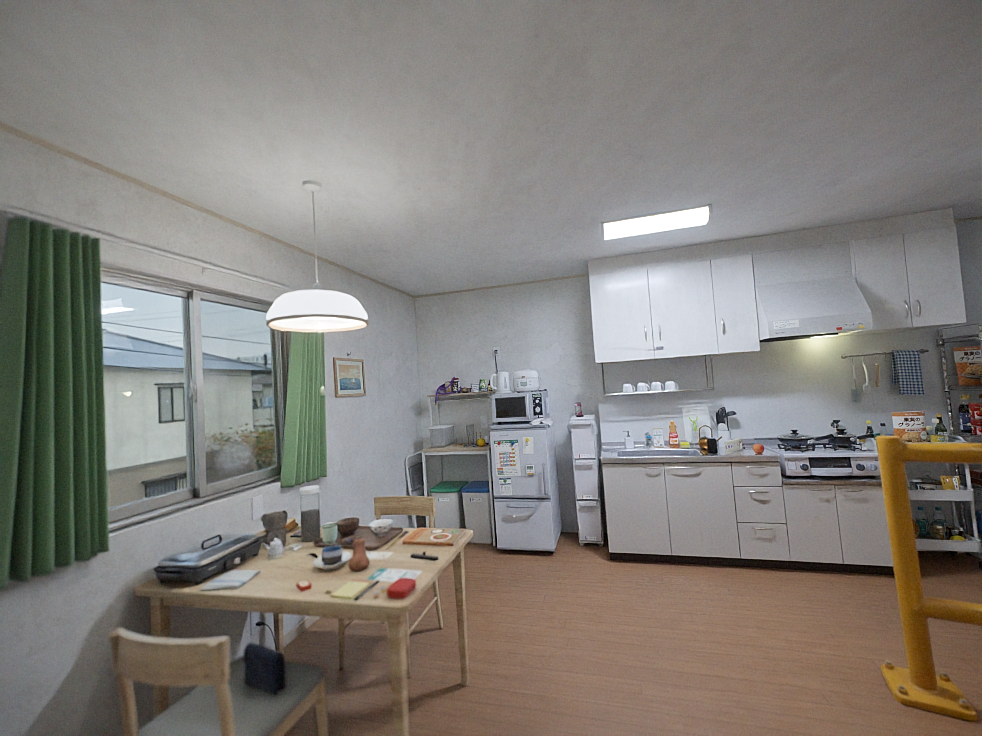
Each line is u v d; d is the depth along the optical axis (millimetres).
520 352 4197
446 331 4411
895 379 3283
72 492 1520
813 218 2959
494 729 1795
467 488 3930
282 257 2707
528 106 1555
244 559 1910
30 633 1472
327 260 3125
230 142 1663
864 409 3345
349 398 3274
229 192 2051
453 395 4372
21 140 1546
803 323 2989
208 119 1524
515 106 1550
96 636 1644
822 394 3419
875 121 1829
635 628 2436
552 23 1210
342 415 3174
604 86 1479
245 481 2379
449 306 4409
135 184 1893
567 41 1276
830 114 1751
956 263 2926
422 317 4487
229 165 1821
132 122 1522
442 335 4422
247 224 2428
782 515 3005
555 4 1152
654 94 1540
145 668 1219
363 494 3359
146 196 1935
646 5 1176
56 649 1533
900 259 3005
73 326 1555
